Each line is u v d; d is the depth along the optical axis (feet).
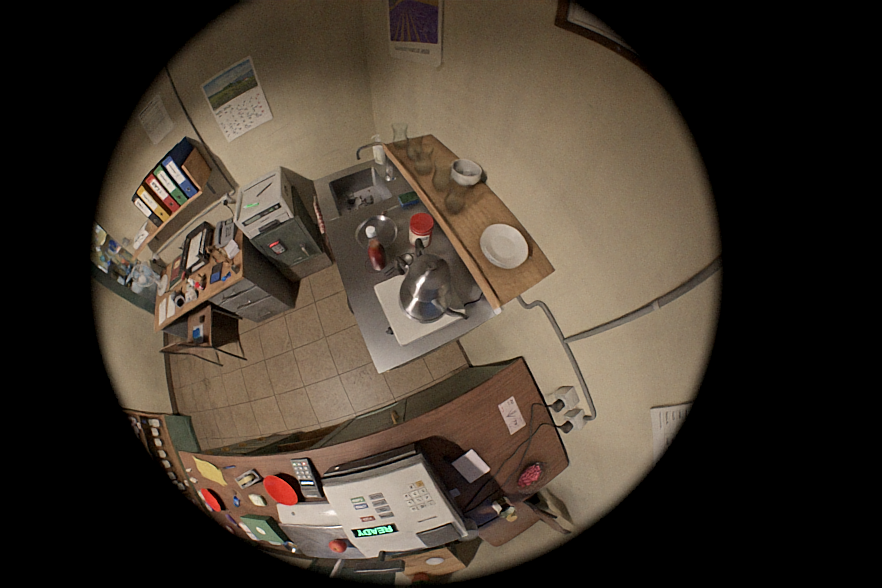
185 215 3.123
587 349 1.226
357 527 0.883
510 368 2.166
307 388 4.583
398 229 3.199
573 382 1.438
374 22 1.641
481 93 1.242
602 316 1.036
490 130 1.413
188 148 2.018
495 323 2.763
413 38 1.367
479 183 1.818
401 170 1.944
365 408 4.406
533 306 1.767
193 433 3.089
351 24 1.819
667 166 0.314
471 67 1.129
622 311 0.852
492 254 1.379
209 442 3.197
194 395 3.941
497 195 1.754
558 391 1.561
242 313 4.408
